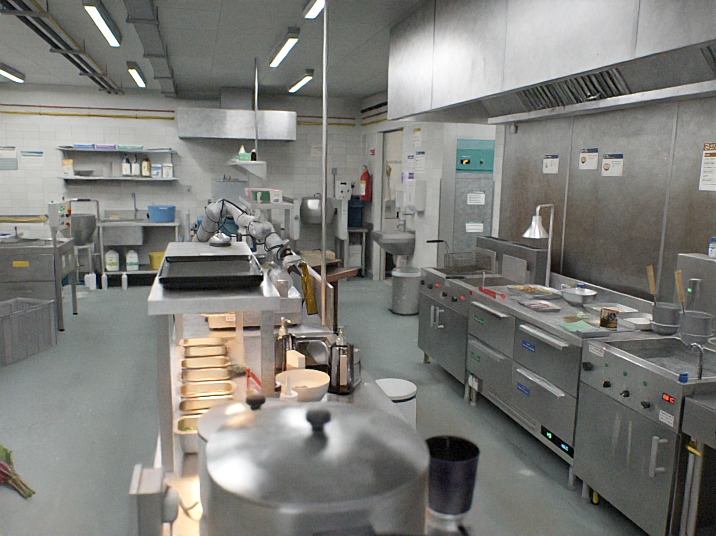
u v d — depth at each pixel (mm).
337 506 743
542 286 3940
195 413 1594
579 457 2834
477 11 3069
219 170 8510
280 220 8846
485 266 4665
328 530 742
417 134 6700
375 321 6242
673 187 3119
